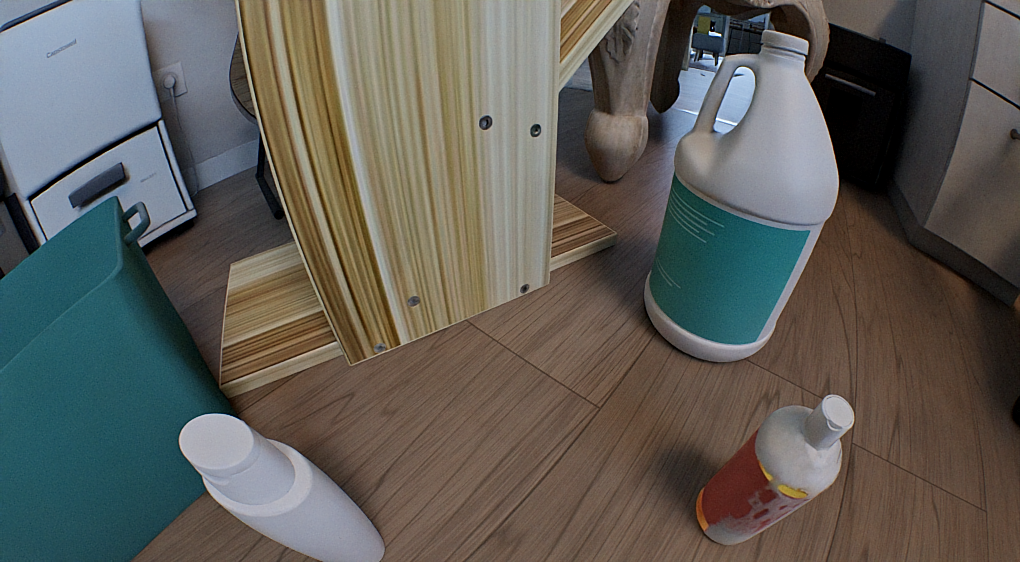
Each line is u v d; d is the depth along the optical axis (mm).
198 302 410
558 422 296
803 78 212
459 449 276
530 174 342
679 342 339
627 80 542
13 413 67
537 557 206
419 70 238
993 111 247
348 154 242
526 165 334
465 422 296
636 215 582
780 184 219
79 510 100
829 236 539
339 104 221
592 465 263
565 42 327
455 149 288
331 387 319
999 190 286
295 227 246
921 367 286
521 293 424
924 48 472
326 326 358
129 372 151
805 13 508
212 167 761
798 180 214
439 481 253
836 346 338
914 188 533
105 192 387
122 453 143
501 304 416
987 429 177
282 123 205
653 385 322
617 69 532
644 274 457
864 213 628
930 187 446
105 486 126
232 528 195
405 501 238
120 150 391
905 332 337
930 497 160
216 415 113
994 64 208
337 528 138
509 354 358
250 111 545
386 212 283
